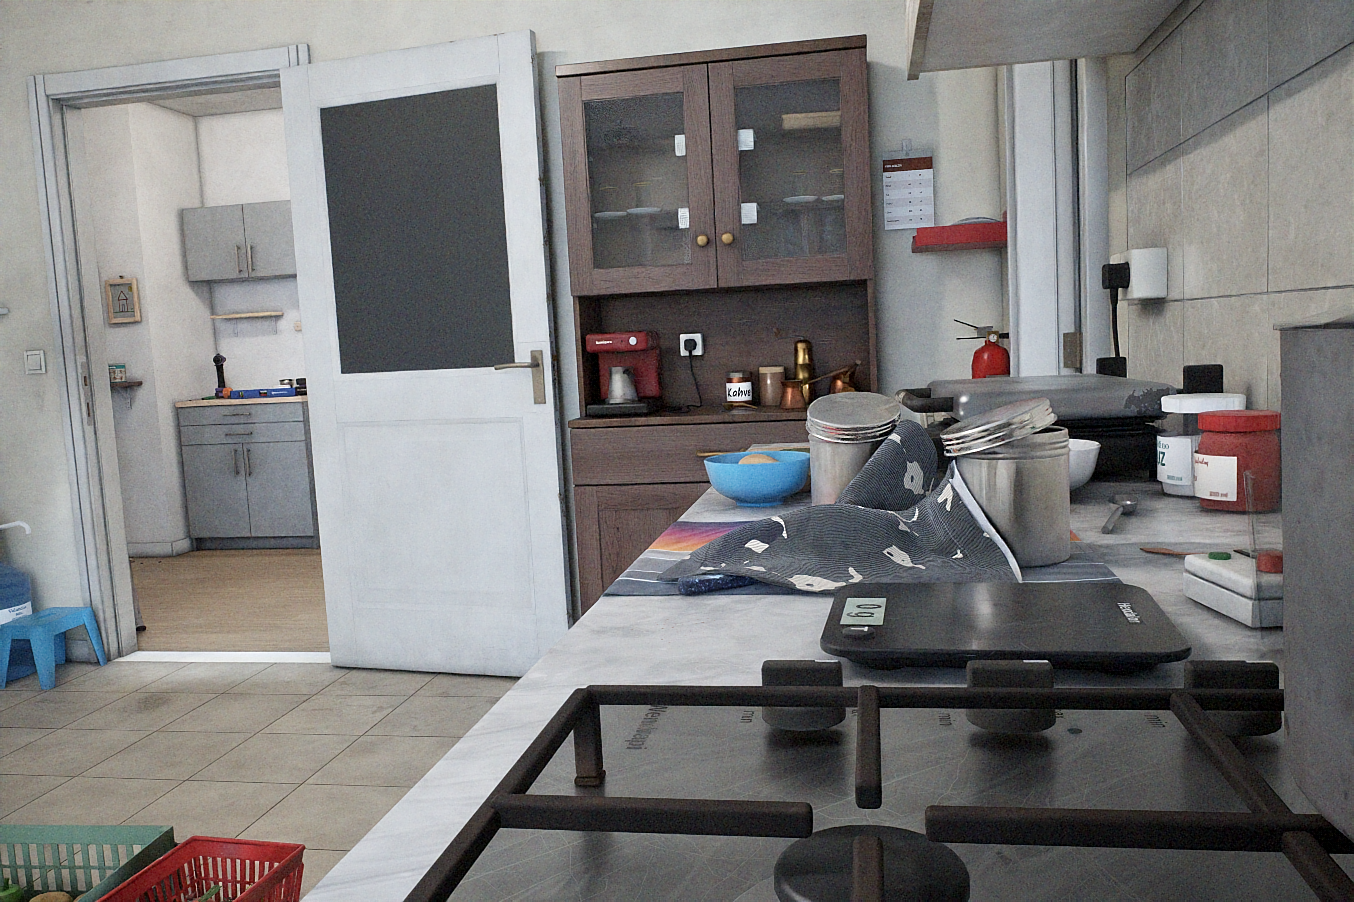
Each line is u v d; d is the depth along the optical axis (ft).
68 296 12.455
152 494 19.673
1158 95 4.765
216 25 11.776
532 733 1.683
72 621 12.369
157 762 9.543
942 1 4.164
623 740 1.564
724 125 9.961
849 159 9.795
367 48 11.498
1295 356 0.918
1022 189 8.899
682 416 10.002
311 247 11.613
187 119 20.579
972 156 10.524
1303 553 0.920
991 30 4.617
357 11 11.472
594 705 1.408
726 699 1.366
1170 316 4.706
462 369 11.243
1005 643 1.826
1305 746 0.934
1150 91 4.896
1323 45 3.043
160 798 8.746
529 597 11.296
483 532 11.359
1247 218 3.707
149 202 19.405
